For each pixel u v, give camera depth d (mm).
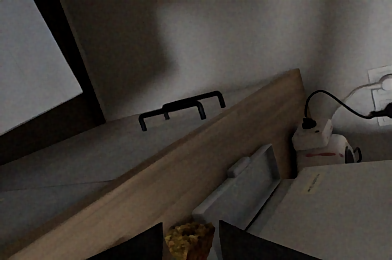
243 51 958
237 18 935
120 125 1008
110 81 1269
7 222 361
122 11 1130
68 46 1307
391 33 763
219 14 958
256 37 925
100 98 1324
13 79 280
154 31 1091
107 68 1254
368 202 405
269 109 660
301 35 864
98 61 1265
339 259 317
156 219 344
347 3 787
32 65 297
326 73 864
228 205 464
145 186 338
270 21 892
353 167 522
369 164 515
